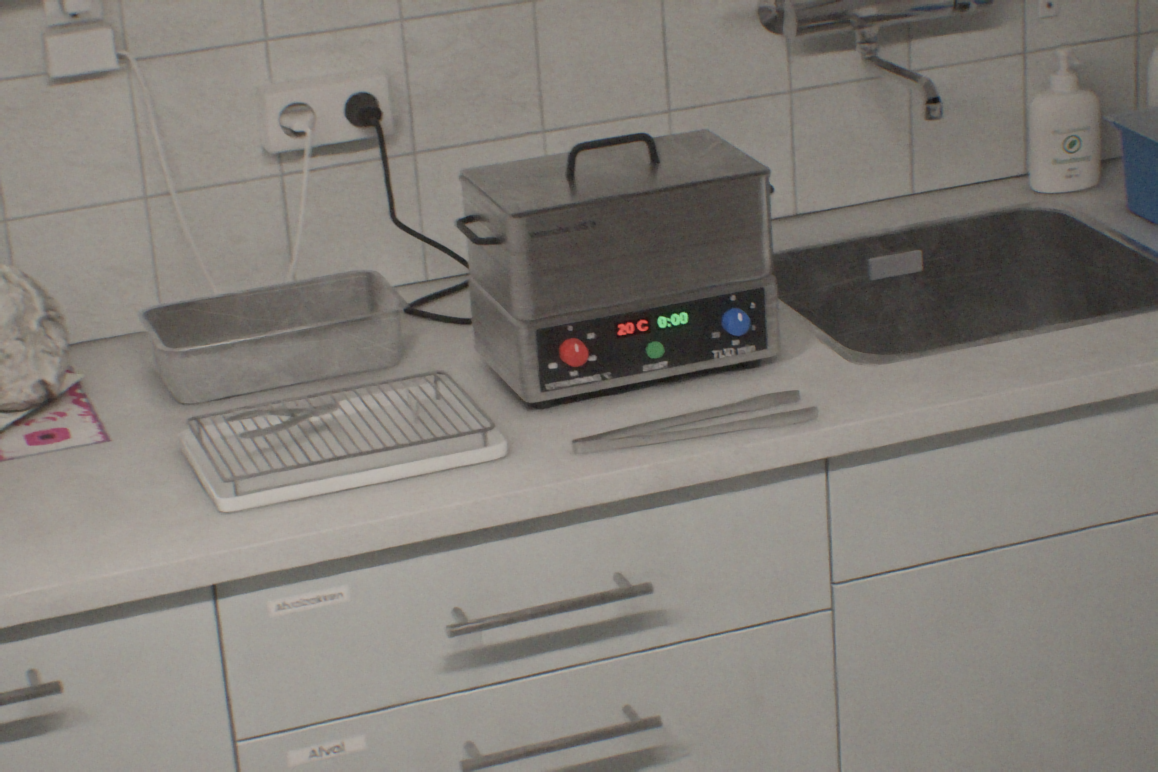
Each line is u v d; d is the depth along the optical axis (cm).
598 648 263.8
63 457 268.7
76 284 296.8
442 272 310.6
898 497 269.7
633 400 272.3
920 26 320.8
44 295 276.5
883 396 268.7
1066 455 274.8
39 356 273.9
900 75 303.4
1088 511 277.9
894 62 321.2
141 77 289.9
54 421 277.7
